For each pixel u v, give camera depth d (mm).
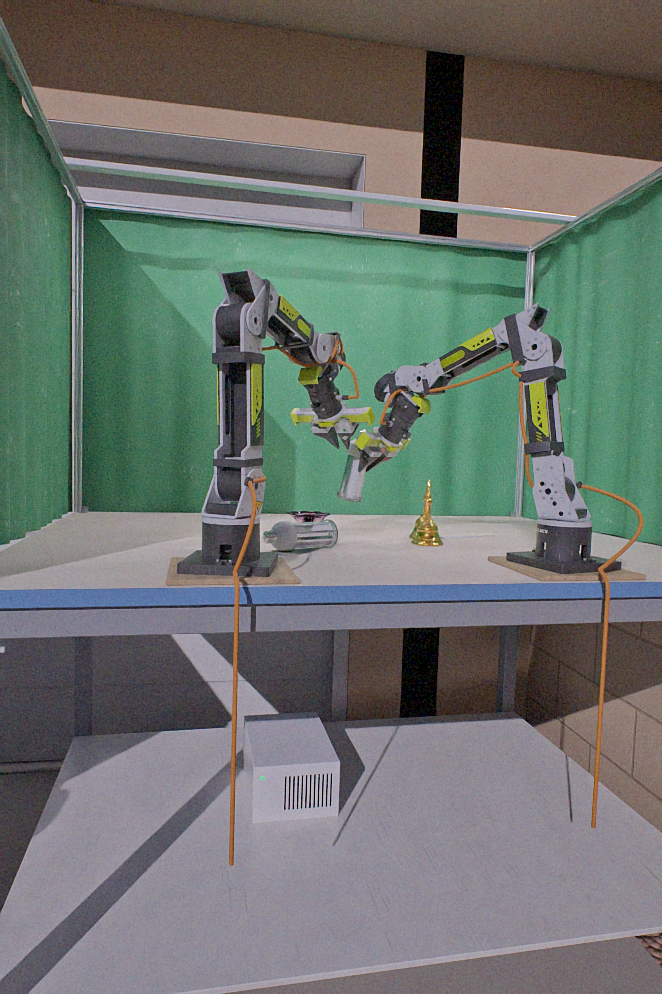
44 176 1479
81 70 1998
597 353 1778
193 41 2047
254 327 992
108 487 1915
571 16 1988
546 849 1406
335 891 1251
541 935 1152
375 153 2170
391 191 2188
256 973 1049
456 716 2111
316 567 1098
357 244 2018
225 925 1153
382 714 2318
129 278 1885
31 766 2158
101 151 2190
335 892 1248
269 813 1475
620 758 1852
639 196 1638
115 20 2004
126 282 1885
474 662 2364
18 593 864
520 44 2130
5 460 1230
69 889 1233
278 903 1213
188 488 1964
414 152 2192
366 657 2292
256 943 1113
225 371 1027
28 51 1969
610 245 1735
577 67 2245
